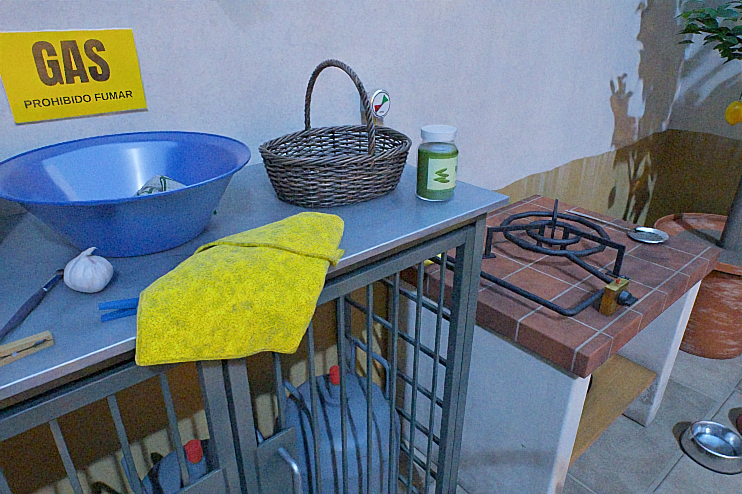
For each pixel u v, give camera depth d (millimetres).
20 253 695
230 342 587
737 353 2057
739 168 2366
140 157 848
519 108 1649
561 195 2039
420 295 889
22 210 828
